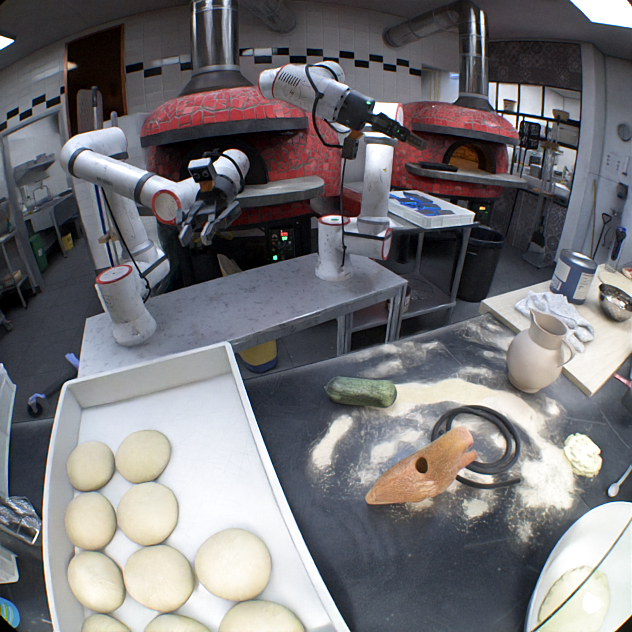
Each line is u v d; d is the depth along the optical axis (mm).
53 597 177
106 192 754
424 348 764
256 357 1865
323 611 291
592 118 2082
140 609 256
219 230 1911
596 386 570
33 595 195
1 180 2154
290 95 513
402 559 360
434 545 372
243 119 1288
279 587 322
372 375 693
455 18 1793
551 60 2190
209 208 544
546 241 3305
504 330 812
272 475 404
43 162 3502
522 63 2611
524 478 442
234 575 302
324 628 268
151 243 896
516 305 863
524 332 607
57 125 4291
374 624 275
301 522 421
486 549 348
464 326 836
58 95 2028
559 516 358
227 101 1249
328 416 601
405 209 1732
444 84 5458
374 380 617
